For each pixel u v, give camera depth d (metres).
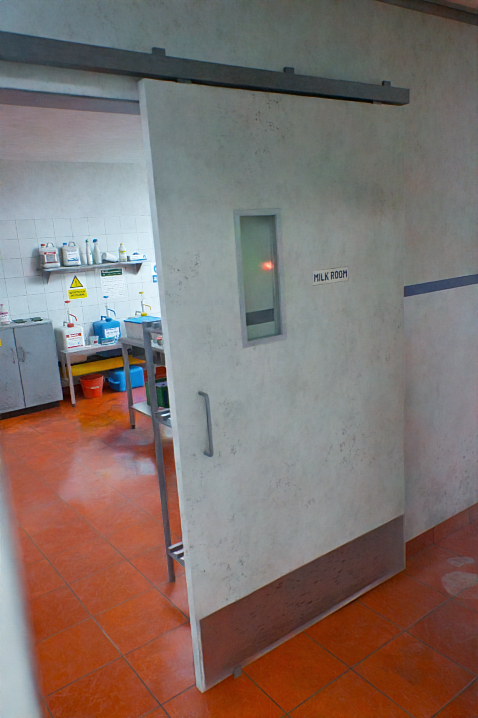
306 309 2.196
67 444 4.977
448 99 2.611
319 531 2.415
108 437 5.080
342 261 2.275
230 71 1.849
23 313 6.244
